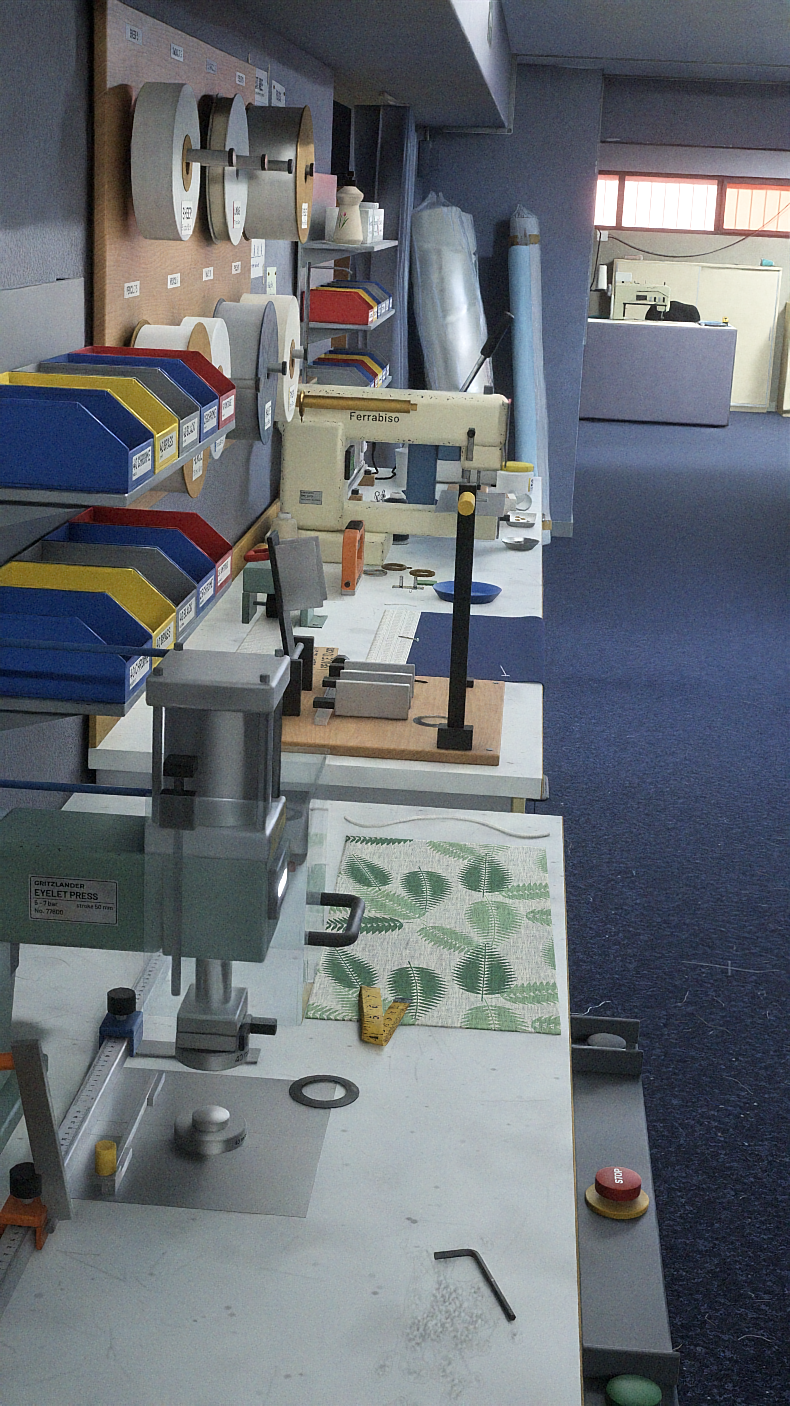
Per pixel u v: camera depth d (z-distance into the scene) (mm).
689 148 15850
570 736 6037
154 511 2442
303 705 2809
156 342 2568
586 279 9328
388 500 4230
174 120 2464
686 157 15871
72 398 1884
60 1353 1323
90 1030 1830
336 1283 1424
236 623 3401
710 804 5411
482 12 4663
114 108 2441
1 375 1988
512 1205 1547
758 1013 4010
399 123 6069
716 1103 3596
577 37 7549
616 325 14711
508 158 9205
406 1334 1364
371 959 2030
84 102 2401
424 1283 1429
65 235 2348
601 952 4299
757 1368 2776
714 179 15967
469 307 8294
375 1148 1629
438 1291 1420
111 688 1835
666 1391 1364
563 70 9078
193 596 2177
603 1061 1859
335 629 3390
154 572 2194
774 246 16005
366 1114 1688
